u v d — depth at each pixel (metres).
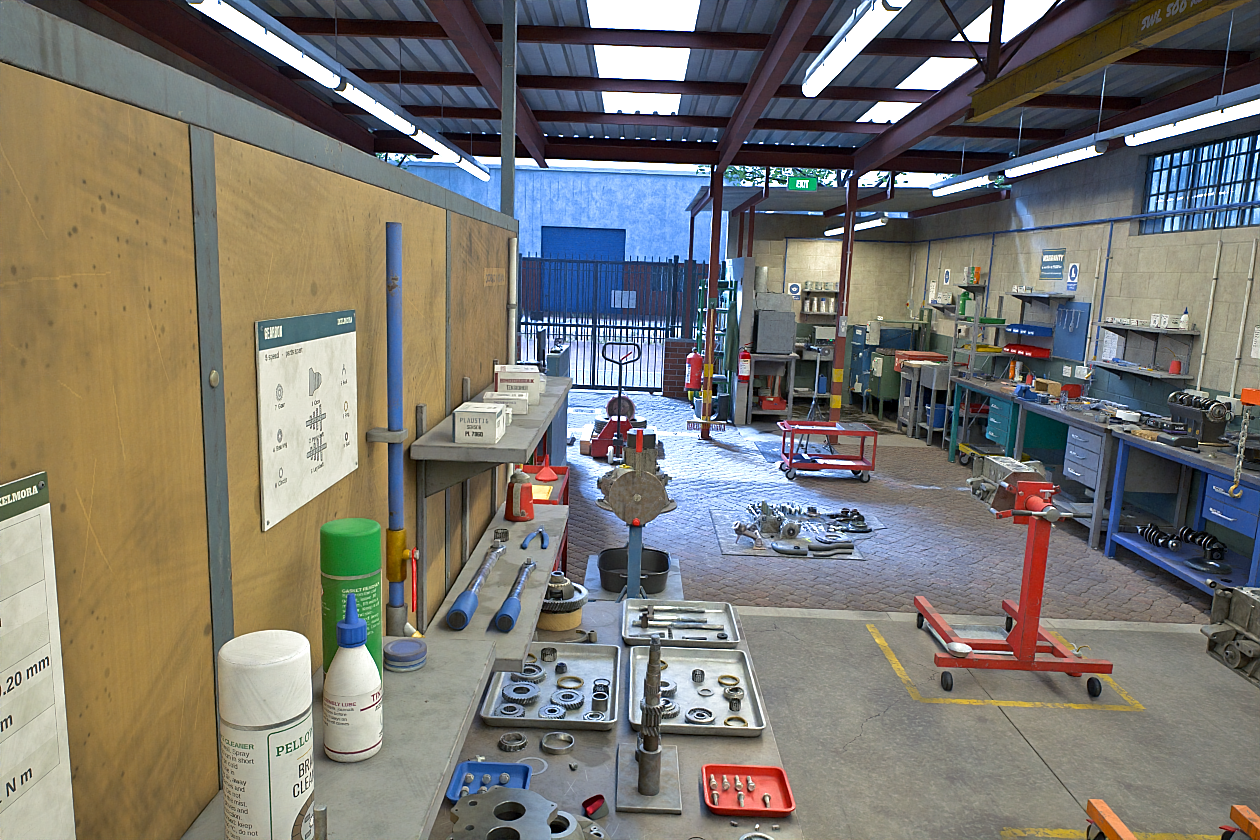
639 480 3.923
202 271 0.744
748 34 5.899
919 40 5.887
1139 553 5.826
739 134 7.501
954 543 6.413
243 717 0.636
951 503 7.586
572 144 9.605
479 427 1.442
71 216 0.572
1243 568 5.484
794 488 7.916
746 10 5.543
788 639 4.590
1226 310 6.041
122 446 0.640
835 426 8.551
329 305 1.058
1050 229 8.686
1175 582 5.739
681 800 1.782
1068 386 7.952
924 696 4.012
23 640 0.537
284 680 0.642
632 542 4.013
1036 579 3.954
